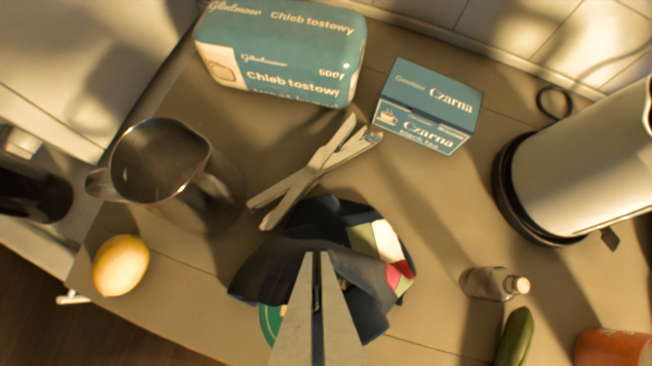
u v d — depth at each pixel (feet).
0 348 3.042
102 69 1.119
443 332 1.043
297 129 1.278
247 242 1.098
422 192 1.226
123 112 1.323
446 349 1.022
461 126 1.075
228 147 1.222
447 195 1.231
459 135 1.113
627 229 1.252
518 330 0.950
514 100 1.444
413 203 1.206
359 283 0.658
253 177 1.187
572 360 1.030
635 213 0.788
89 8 0.948
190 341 0.960
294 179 1.098
